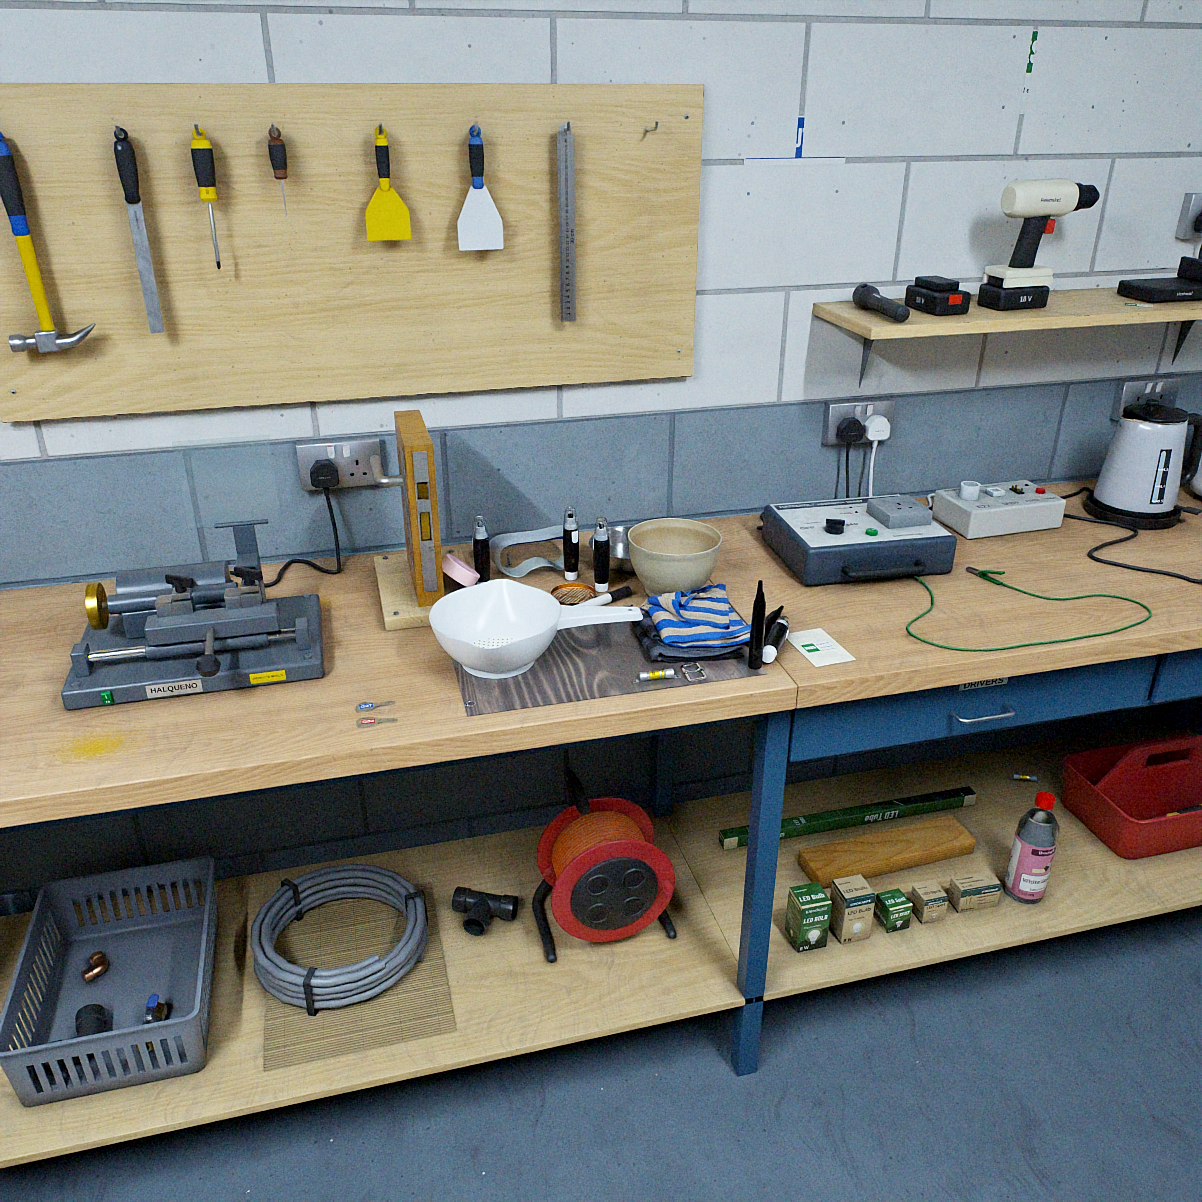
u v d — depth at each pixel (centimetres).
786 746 165.4
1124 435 206.4
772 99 182.1
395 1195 177.2
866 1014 211.9
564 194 174.5
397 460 192.8
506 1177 180.2
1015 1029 208.6
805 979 193.2
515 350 187.0
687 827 232.7
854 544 182.9
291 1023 183.6
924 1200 176.6
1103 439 233.0
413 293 178.1
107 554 186.4
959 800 238.2
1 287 161.7
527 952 199.1
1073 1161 183.1
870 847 220.9
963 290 207.8
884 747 172.4
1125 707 181.3
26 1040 174.5
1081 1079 198.2
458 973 194.4
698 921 206.6
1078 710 178.6
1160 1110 192.2
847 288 201.6
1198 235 213.7
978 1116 191.0
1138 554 197.5
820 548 181.4
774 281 196.7
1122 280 206.7
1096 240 211.1
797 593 182.1
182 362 173.3
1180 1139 186.9
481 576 181.3
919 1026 209.2
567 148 171.4
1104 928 233.6
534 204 176.9
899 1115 191.2
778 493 217.1
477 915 201.3
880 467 220.9
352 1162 182.6
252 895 212.9
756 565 192.7
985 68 189.5
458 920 206.7
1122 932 232.6
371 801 224.1
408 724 144.7
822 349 205.5
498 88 167.7
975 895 207.4
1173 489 207.2
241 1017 185.1
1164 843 222.6
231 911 208.8
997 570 190.9
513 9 165.7
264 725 144.4
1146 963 224.4
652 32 172.4
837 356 207.0
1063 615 174.8
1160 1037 206.9
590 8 168.5
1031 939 203.6
